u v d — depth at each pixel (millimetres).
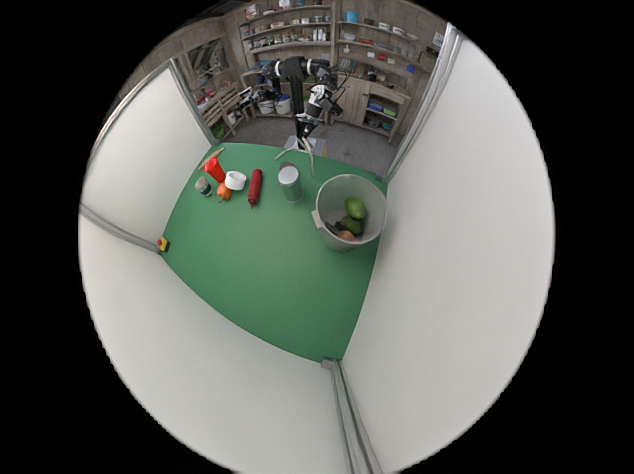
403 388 126
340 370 382
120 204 231
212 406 92
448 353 94
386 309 335
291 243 601
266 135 1898
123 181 218
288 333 496
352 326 502
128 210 301
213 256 584
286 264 577
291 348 477
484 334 55
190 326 293
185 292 462
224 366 233
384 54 779
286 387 259
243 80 1314
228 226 626
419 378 113
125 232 287
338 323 508
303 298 538
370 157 1737
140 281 237
